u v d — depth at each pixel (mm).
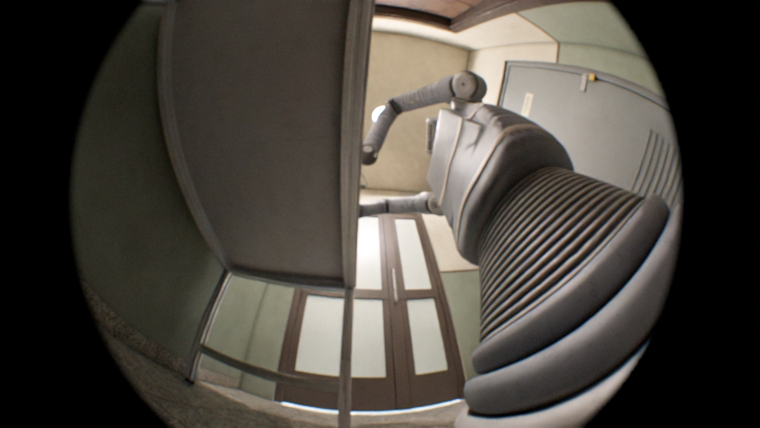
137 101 229
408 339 1273
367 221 2465
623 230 80
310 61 369
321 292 1562
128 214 269
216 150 476
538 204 241
